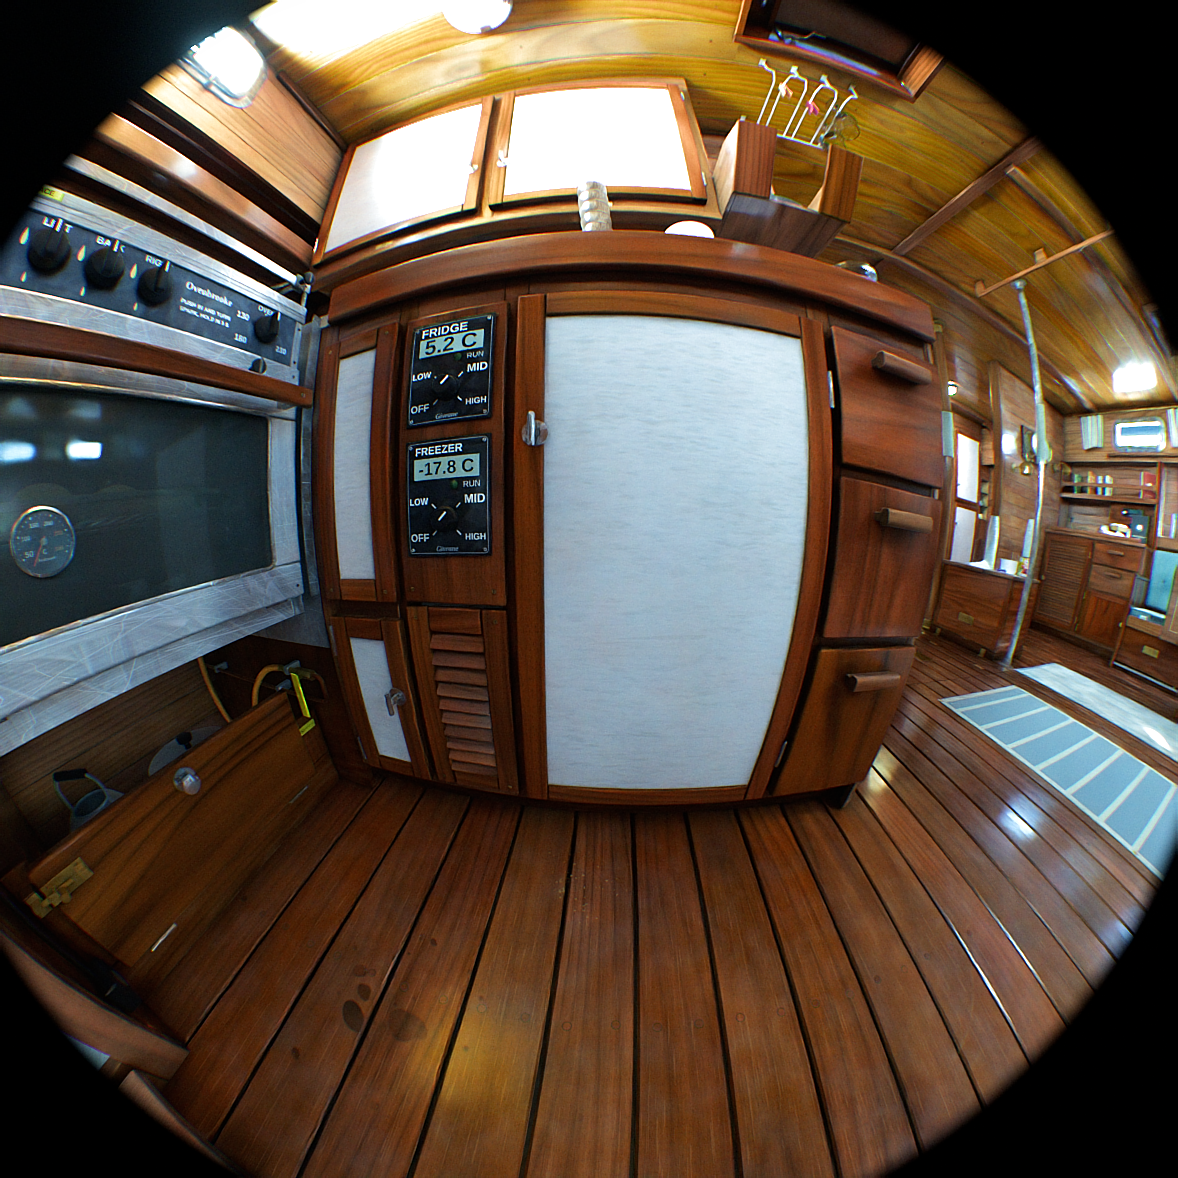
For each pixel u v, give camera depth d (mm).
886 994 137
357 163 407
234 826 305
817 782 450
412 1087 111
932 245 502
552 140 382
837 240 746
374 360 369
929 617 1450
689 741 457
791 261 259
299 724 511
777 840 459
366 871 403
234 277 194
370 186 441
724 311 302
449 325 347
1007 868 182
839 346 286
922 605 353
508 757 504
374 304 340
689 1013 208
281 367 309
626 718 458
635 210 443
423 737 521
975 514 1934
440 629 460
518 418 371
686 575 400
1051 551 1016
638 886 418
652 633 423
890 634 373
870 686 366
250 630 353
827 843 419
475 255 310
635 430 364
